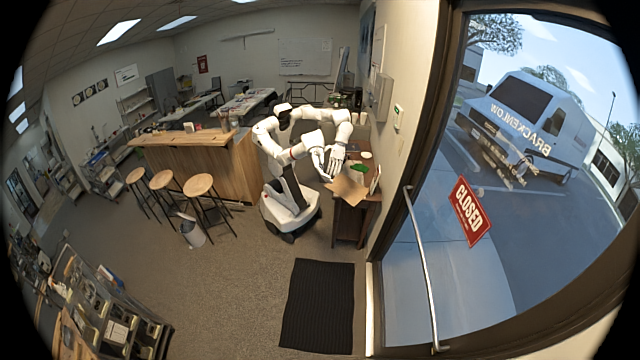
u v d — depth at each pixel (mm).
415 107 858
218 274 1529
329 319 1288
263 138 1157
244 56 4482
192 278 1436
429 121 780
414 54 806
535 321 120
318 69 4669
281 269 1653
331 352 1053
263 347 1053
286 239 1843
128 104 3020
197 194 1380
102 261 1166
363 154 1762
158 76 3541
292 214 1747
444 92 646
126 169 2796
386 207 1303
